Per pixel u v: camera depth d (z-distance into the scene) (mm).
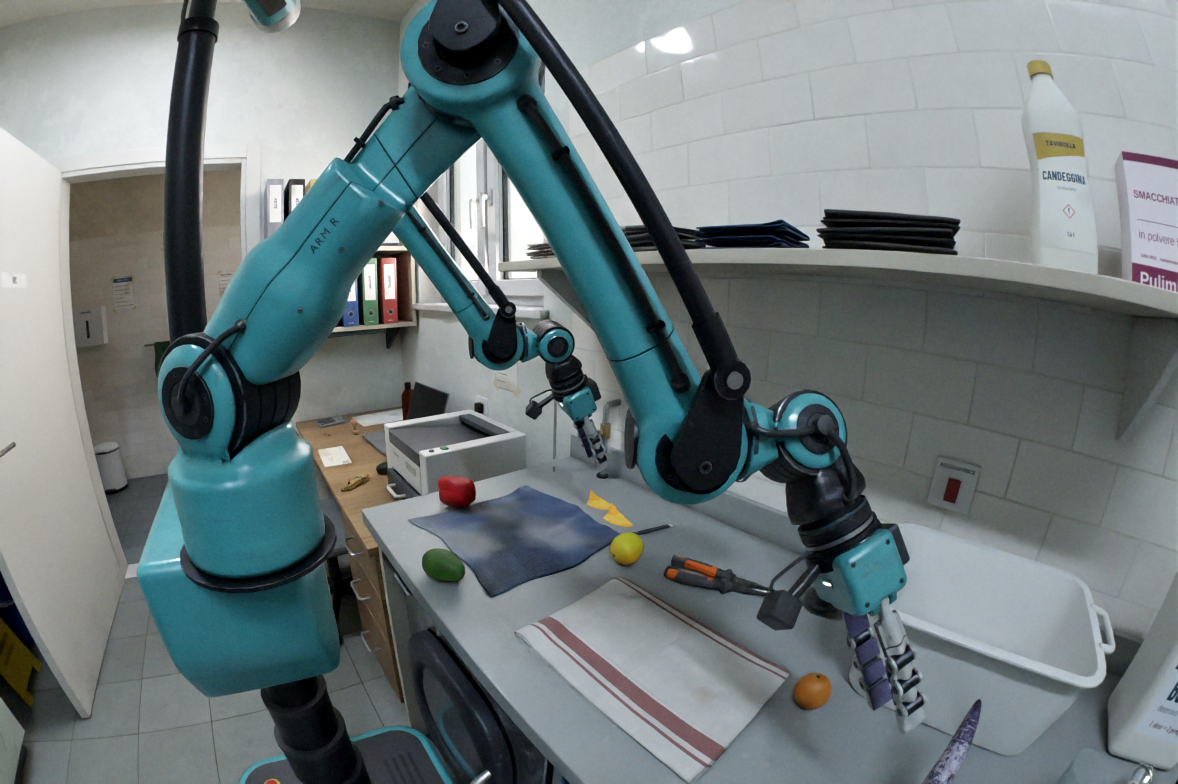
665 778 353
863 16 455
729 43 704
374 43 2066
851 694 394
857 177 573
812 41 558
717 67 747
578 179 266
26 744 698
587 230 279
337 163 301
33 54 1081
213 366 320
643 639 577
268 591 408
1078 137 168
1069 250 222
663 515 953
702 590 680
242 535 340
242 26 1671
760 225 574
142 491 2869
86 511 1528
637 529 902
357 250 319
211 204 3097
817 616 561
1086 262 204
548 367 798
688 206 896
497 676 531
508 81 254
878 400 607
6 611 1079
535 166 274
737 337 848
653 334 285
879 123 509
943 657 289
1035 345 353
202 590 372
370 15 1999
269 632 414
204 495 325
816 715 383
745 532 846
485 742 670
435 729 959
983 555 391
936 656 297
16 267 1043
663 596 678
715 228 640
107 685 1132
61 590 1107
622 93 980
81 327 2593
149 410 3101
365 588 1362
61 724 863
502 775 659
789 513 310
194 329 479
